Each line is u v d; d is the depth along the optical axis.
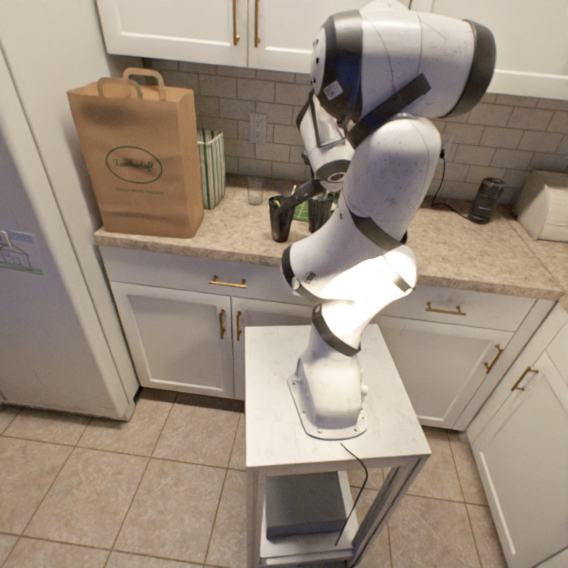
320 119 0.779
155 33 1.050
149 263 1.184
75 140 1.022
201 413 1.671
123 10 1.024
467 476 1.528
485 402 1.444
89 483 1.399
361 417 0.785
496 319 1.170
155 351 1.475
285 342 0.957
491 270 1.133
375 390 0.856
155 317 1.351
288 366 0.894
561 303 1.079
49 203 0.952
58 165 0.967
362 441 0.751
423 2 0.935
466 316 1.176
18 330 1.225
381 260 0.601
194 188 1.144
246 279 1.180
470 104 0.428
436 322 1.207
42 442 1.513
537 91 1.028
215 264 1.156
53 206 0.968
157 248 1.134
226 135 1.509
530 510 1.122
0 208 0.925
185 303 1.289
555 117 1.338
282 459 0.709
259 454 0.713
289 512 1.144
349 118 0.416
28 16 0.817
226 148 1.543
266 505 1.155
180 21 1.025
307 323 1.284
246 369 0.877
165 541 1.268
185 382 1.586
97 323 1.247
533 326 1.171
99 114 0.918
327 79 0.400
